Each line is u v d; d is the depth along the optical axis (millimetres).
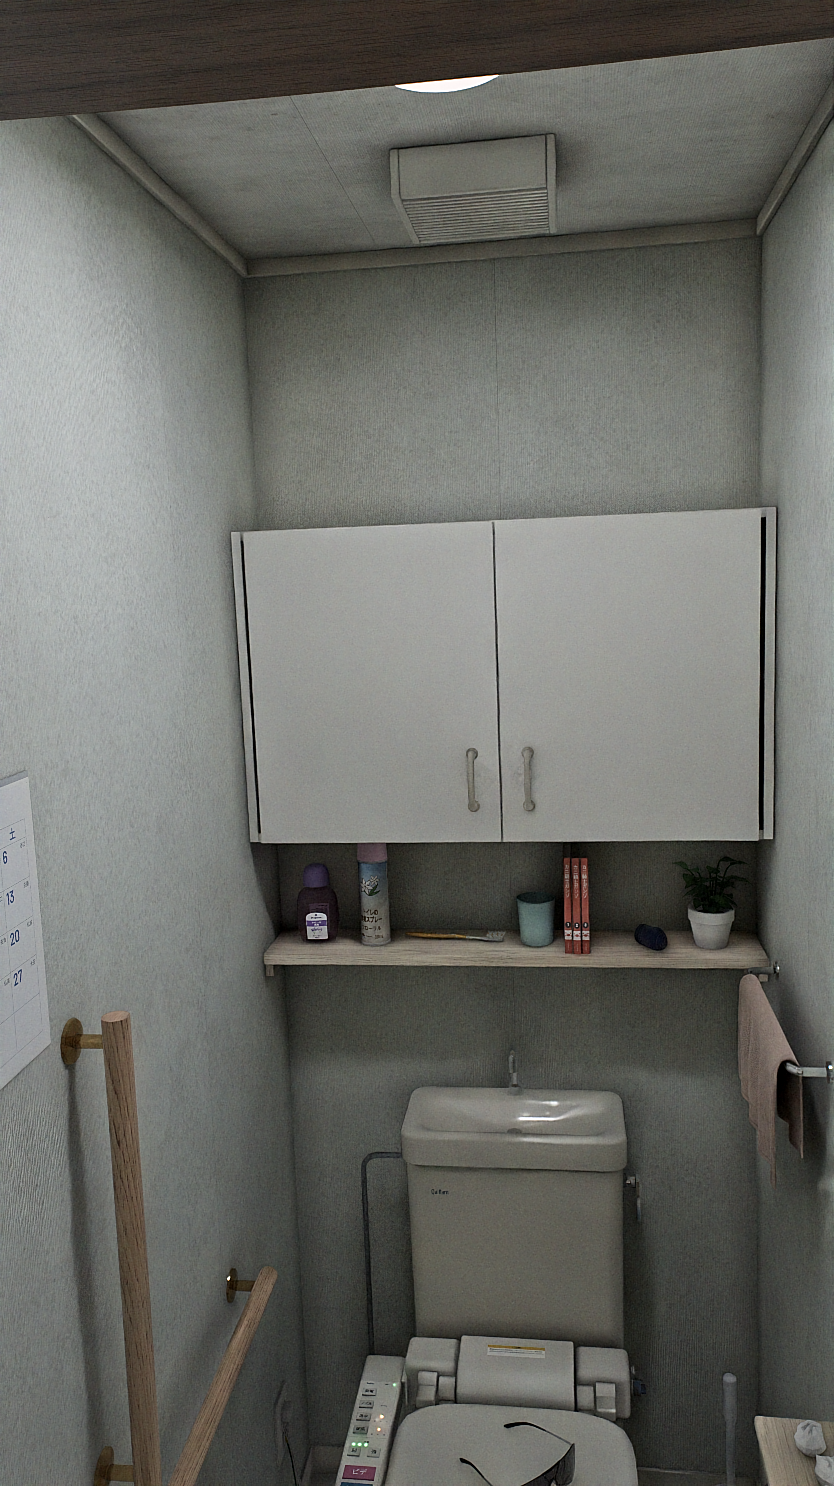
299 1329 2288
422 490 2039
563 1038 2160
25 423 1196
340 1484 1763
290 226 1830
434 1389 1946
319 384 2035
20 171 1203
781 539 1763
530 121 1446
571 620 1832
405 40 349
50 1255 1222
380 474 2045
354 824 1932
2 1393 1121
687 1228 2184
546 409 1990
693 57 1289
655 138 1522
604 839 1879
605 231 1927
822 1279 1593
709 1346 2214
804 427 1585
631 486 1991
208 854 1763
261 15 331
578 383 1977
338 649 1889
